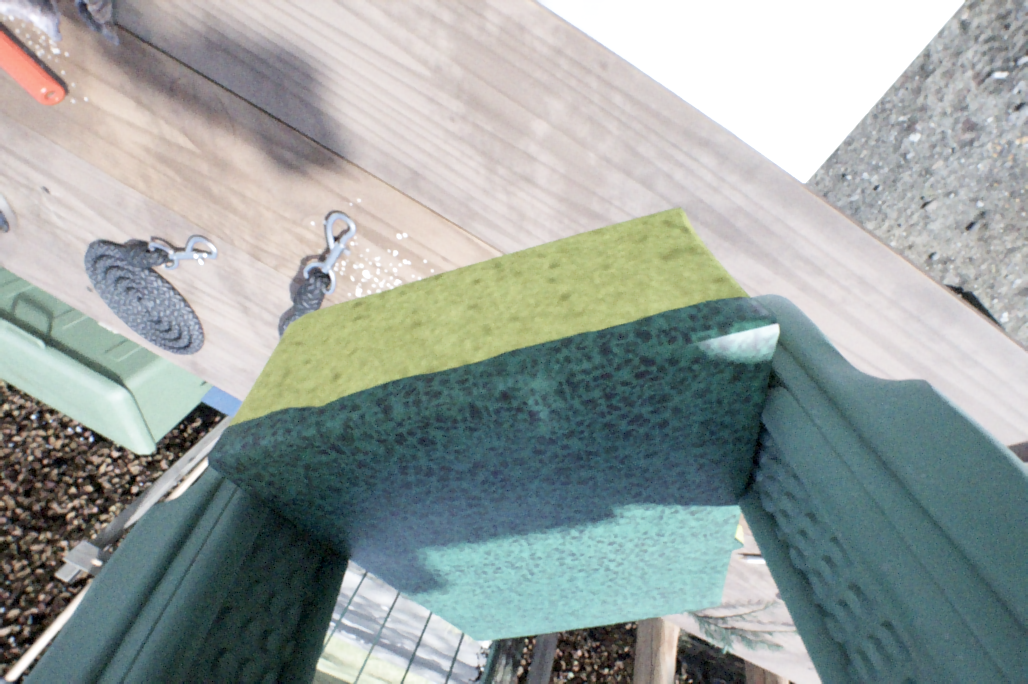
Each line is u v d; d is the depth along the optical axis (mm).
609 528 66
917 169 822
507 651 2078
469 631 105
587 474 54
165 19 314
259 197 403
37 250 582
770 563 54
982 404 331
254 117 349
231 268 483
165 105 365
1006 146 756
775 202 282
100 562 1431
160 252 479
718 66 316
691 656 2919
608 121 279
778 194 278
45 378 1468
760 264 312
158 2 307
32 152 453
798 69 303
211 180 406
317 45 298
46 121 417
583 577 81
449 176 336
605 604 95
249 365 612
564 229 338
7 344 1394
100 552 1467
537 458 51
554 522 63
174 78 345
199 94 349
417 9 267
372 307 62
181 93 353
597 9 314
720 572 86
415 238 384
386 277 424
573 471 53
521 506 59
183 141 385
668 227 56
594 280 51
